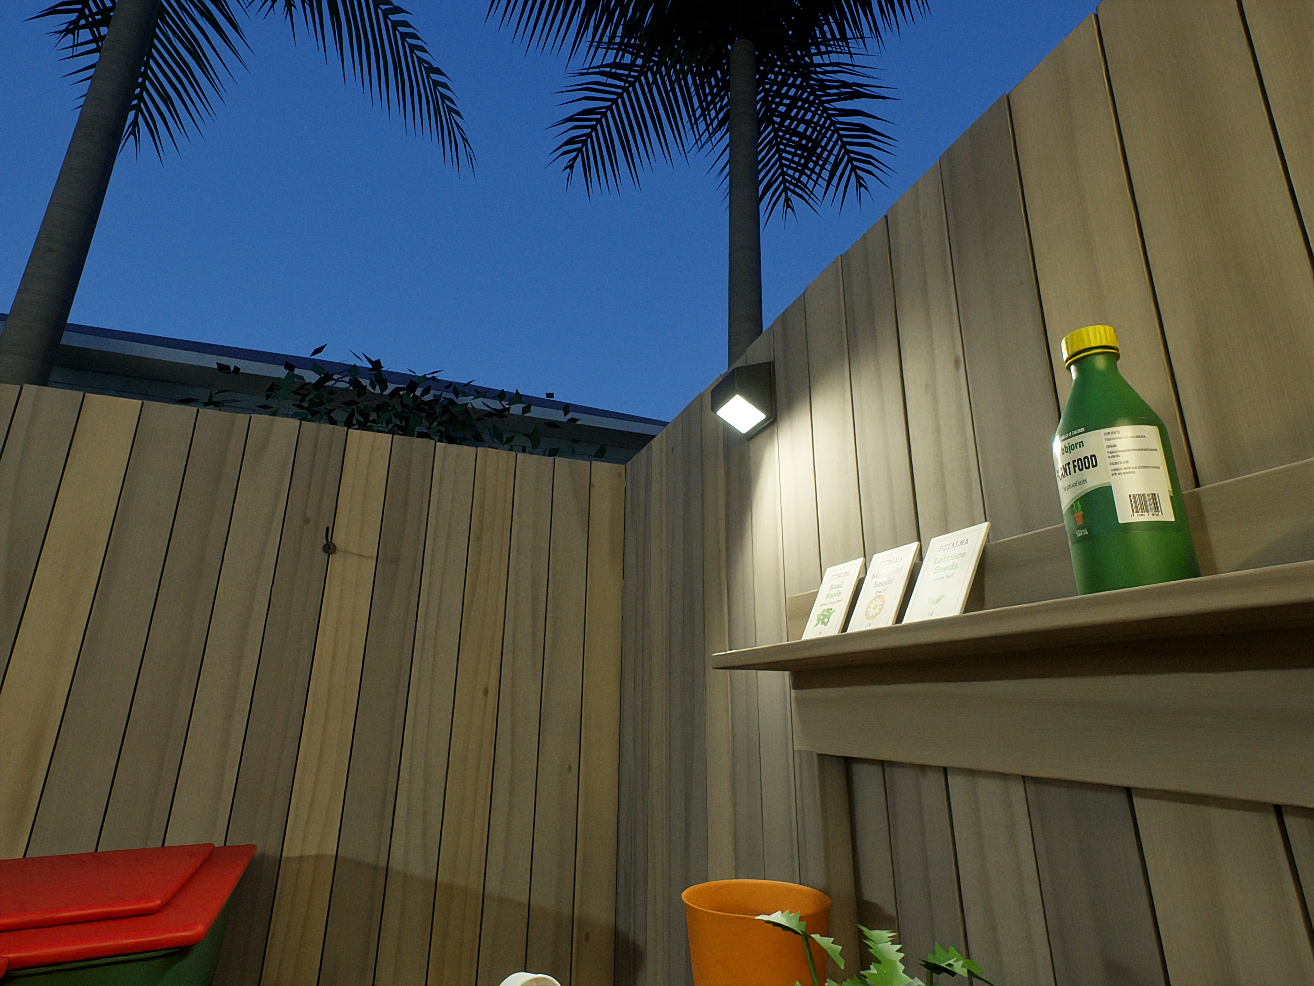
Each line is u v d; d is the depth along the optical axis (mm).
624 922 1557
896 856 800
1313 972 457
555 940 1555
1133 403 471
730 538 1281
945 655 661
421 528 1688
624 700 1723
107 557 1450
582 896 1599
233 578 1519
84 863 1089
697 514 1432
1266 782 440
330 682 1531
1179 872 531
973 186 805
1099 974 578
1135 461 453
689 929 724
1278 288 514
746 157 3599
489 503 1766
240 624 1501
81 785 1342
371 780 1510
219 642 1479
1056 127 710
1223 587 365
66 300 3167
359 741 1521
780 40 4041
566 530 1820
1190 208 578
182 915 868
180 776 1397
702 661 1331
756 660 799
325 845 1450
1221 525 477
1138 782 509
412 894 1481
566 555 1801
